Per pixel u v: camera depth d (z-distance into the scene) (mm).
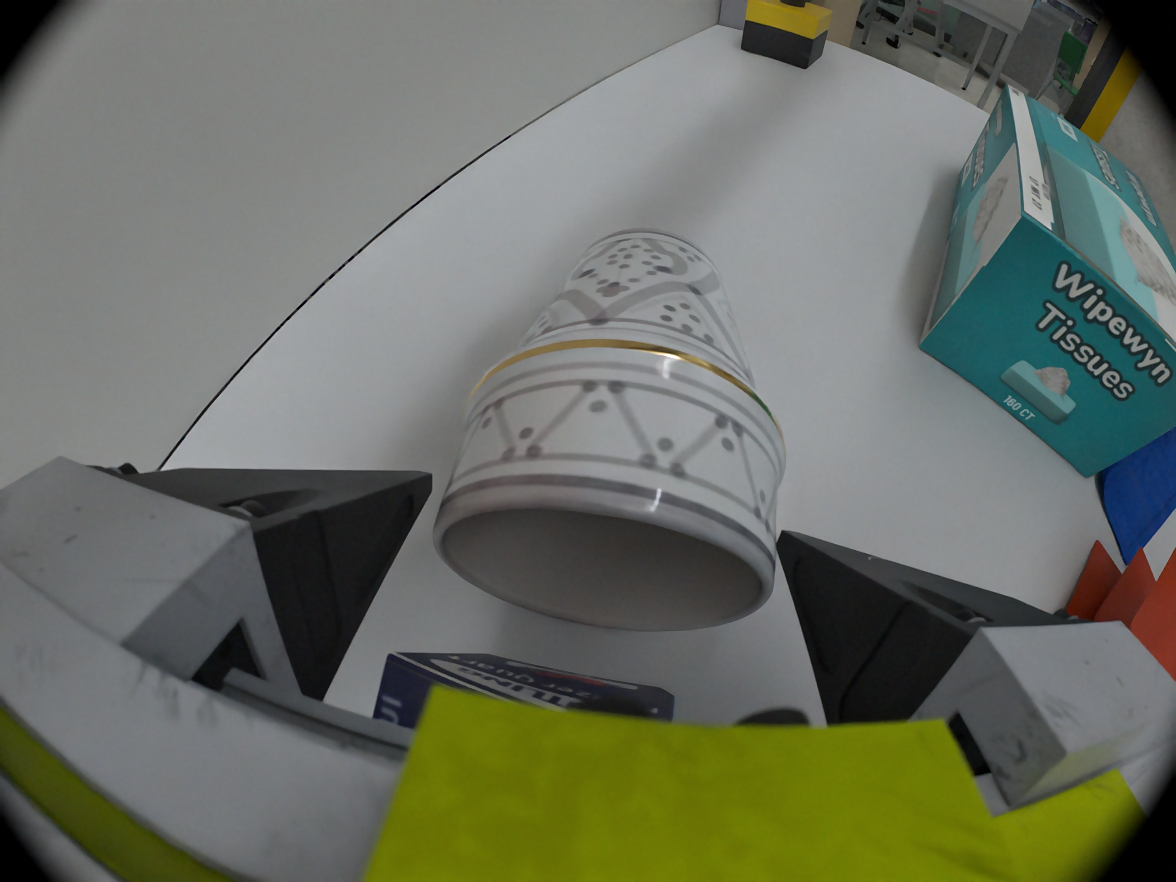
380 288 211
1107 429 122
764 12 291
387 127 192
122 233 115
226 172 140
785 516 153
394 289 210
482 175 247
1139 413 105
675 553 137
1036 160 122
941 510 148
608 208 225
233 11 98
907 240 212
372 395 184
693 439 79
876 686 60
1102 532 134
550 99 273
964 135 278
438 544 98
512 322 195
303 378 191
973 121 295
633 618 130
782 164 242
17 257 80
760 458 88
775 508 93
